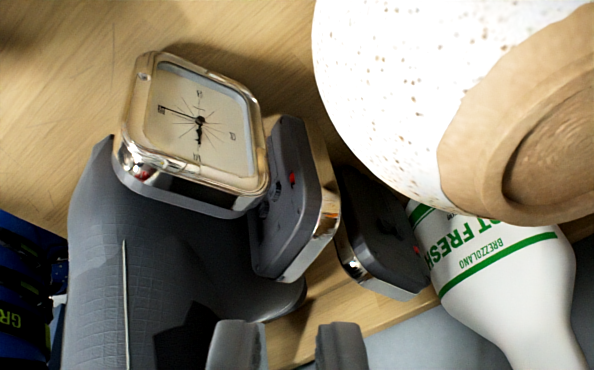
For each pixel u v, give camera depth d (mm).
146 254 234
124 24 235
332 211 231
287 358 474
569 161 135
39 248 526
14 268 492
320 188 234
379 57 134
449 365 387
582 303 338
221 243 291
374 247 274
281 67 266
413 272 290
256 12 239
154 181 189
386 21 129
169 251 245
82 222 242
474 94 119
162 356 201
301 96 284
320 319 470
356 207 292
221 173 202
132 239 235
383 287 281
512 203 145
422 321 425
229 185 200
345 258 277
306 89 280
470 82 117
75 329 211
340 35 148
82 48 242
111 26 235
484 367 366
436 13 117
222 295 273
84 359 199
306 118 280
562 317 258
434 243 330
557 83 106
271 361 487
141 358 197
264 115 292
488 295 283
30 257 503
